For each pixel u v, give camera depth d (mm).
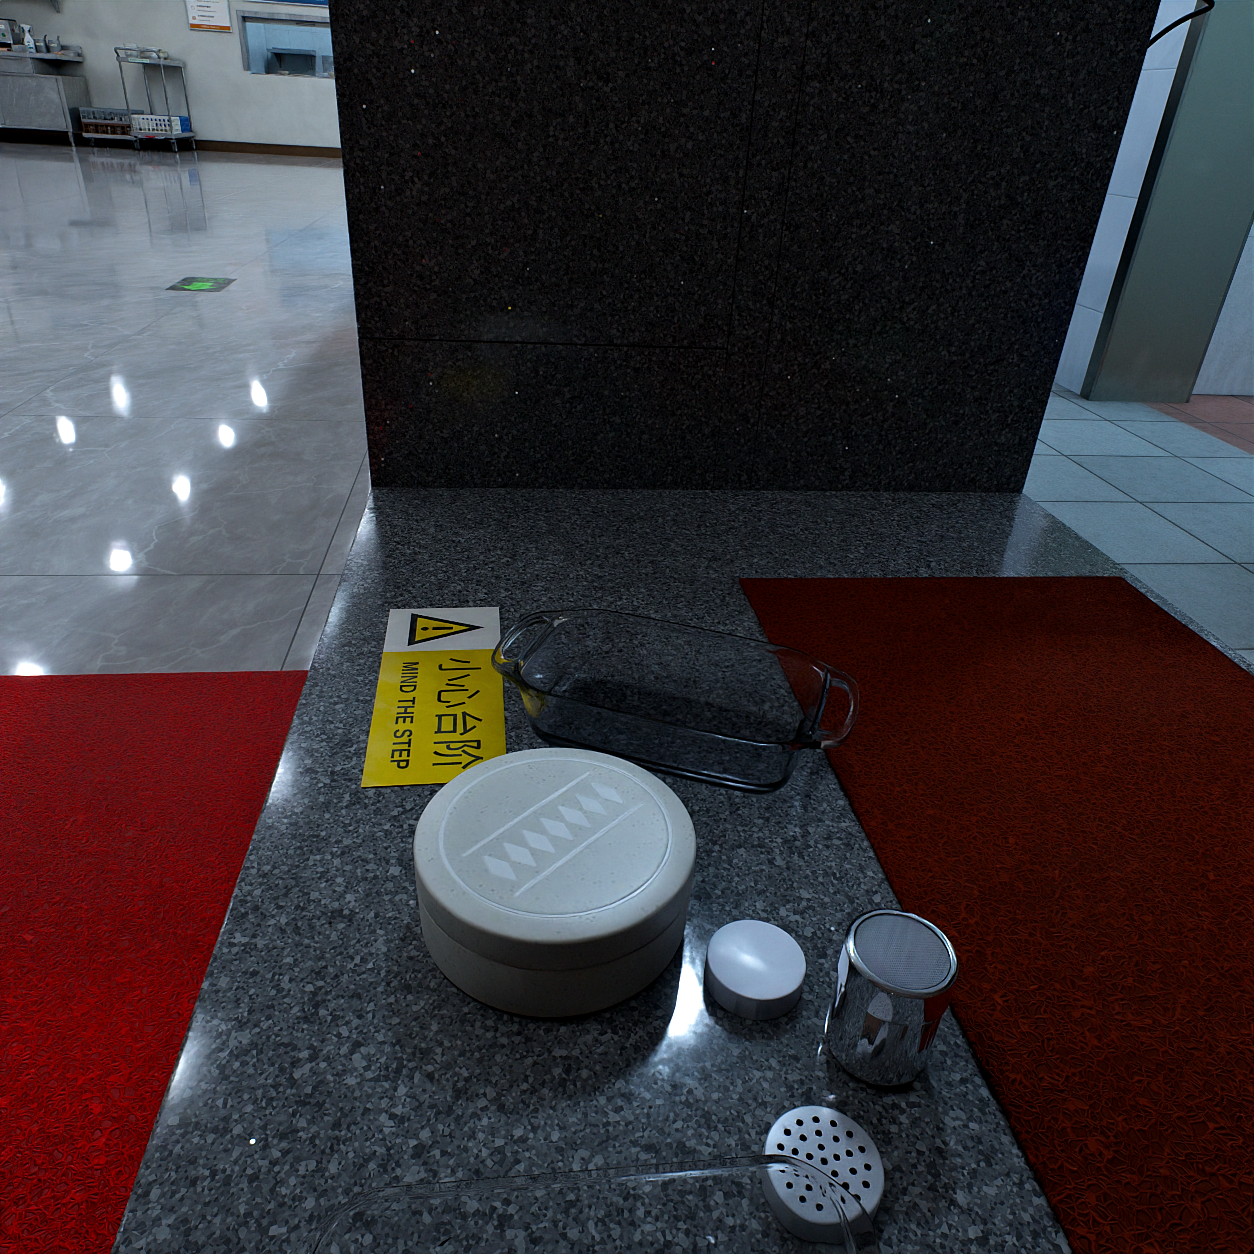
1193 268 2512
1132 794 694
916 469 1257
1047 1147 447
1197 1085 481
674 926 517
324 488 1739
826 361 1166
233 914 552
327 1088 459
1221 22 2219
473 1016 500
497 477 1188
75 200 5578
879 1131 455
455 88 970
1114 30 1020
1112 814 672
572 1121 451
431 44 948
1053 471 2078
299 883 576
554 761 594
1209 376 2789
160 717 1073
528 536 1062
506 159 1009
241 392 2257
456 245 1045
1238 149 2371
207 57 10156
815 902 587
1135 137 2473
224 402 2177
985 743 740
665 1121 454
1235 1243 413
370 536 1037
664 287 1096
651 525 1111
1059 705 796
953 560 1071
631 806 560
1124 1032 507
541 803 557
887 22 989
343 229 5099
